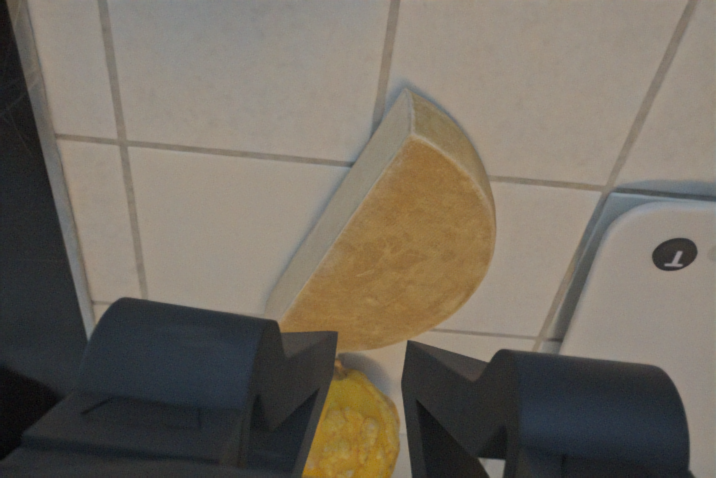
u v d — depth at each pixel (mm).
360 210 272
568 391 83
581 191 303
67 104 277
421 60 261
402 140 251
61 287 341
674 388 85
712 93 269
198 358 82
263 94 272
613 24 251
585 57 260
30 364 383
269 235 323
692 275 311
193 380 81
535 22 251
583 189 303
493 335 371
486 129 282
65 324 360
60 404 77
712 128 280
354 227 278
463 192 266
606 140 284
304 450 131
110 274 342
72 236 319
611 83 267
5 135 280
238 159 294
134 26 254
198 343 83
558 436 81
